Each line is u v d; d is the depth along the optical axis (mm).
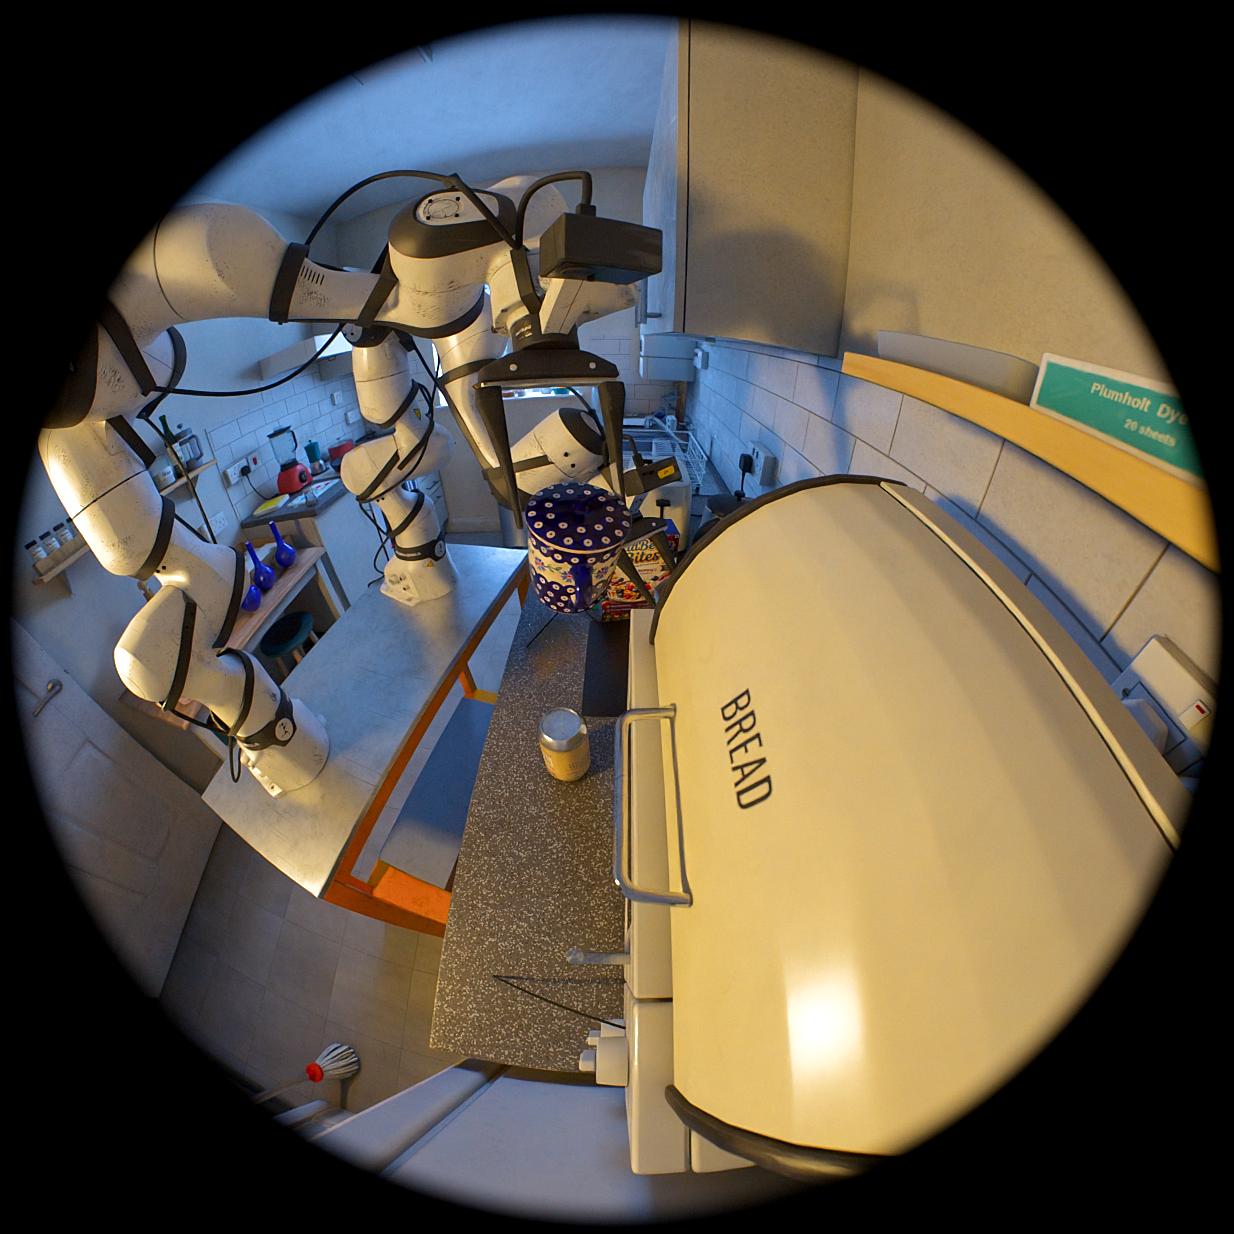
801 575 203
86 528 158
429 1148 83
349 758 544
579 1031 274
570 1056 249
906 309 338
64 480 124
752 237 425
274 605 1132
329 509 1510
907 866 88
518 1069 254
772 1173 69
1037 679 100
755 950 109
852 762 126
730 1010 99
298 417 1672
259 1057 423
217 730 343
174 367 194
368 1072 517
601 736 595
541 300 250
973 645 123
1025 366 91
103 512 167
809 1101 51
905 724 119
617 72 503
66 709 434
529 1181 72
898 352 179
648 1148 78
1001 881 63
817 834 119
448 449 724
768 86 216
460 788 1092
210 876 859
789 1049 70
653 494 887
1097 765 65
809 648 172
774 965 98
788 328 532
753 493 1099
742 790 158
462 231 194
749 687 188
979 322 228
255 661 418
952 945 61
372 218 1344
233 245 123
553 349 281
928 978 59
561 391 2310
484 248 217
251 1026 492
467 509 2902
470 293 279
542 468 508
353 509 1704
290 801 464
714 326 545
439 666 713
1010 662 110
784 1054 70
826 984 79
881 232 315
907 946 70
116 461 169
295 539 1468
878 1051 51
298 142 485
